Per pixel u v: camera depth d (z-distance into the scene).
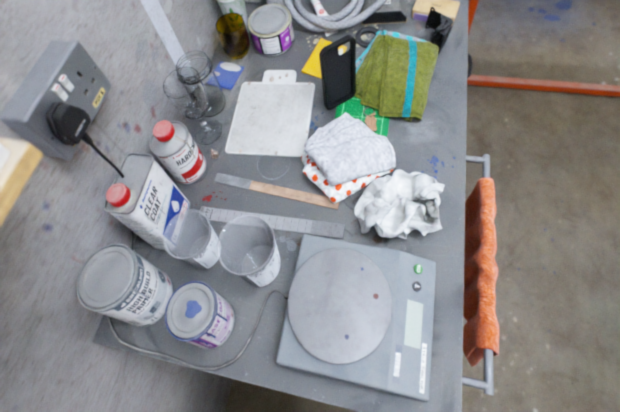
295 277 0.626
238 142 0.838
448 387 0.579
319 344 0.574
